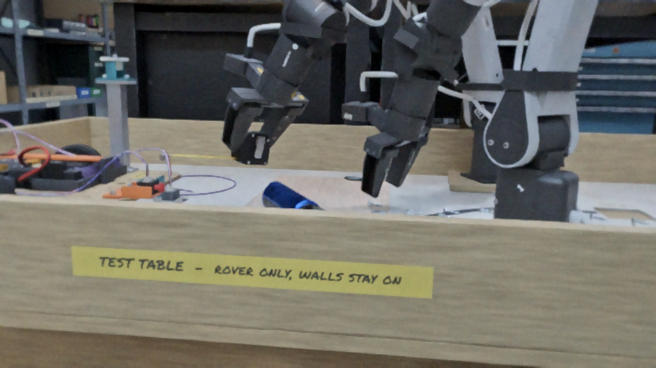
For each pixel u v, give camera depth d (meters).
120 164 0.783
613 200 0.947
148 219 0.456
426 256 0.435
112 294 0.474
